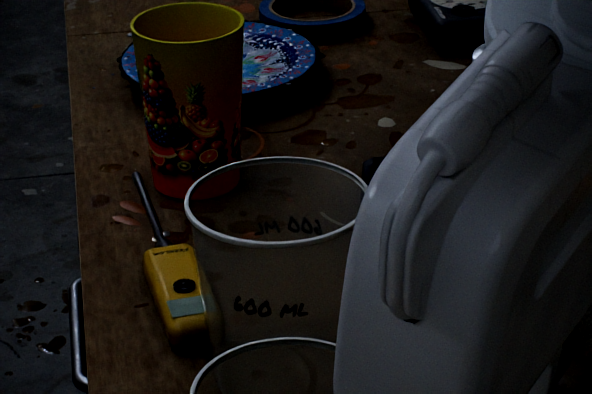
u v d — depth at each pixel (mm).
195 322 874
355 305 311
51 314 2607
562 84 317
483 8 1299
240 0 1426
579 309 353
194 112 1017
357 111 1188
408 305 291
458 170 282
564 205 305
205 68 1002
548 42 301
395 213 281
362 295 308
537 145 302
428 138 280
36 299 2653
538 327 327
